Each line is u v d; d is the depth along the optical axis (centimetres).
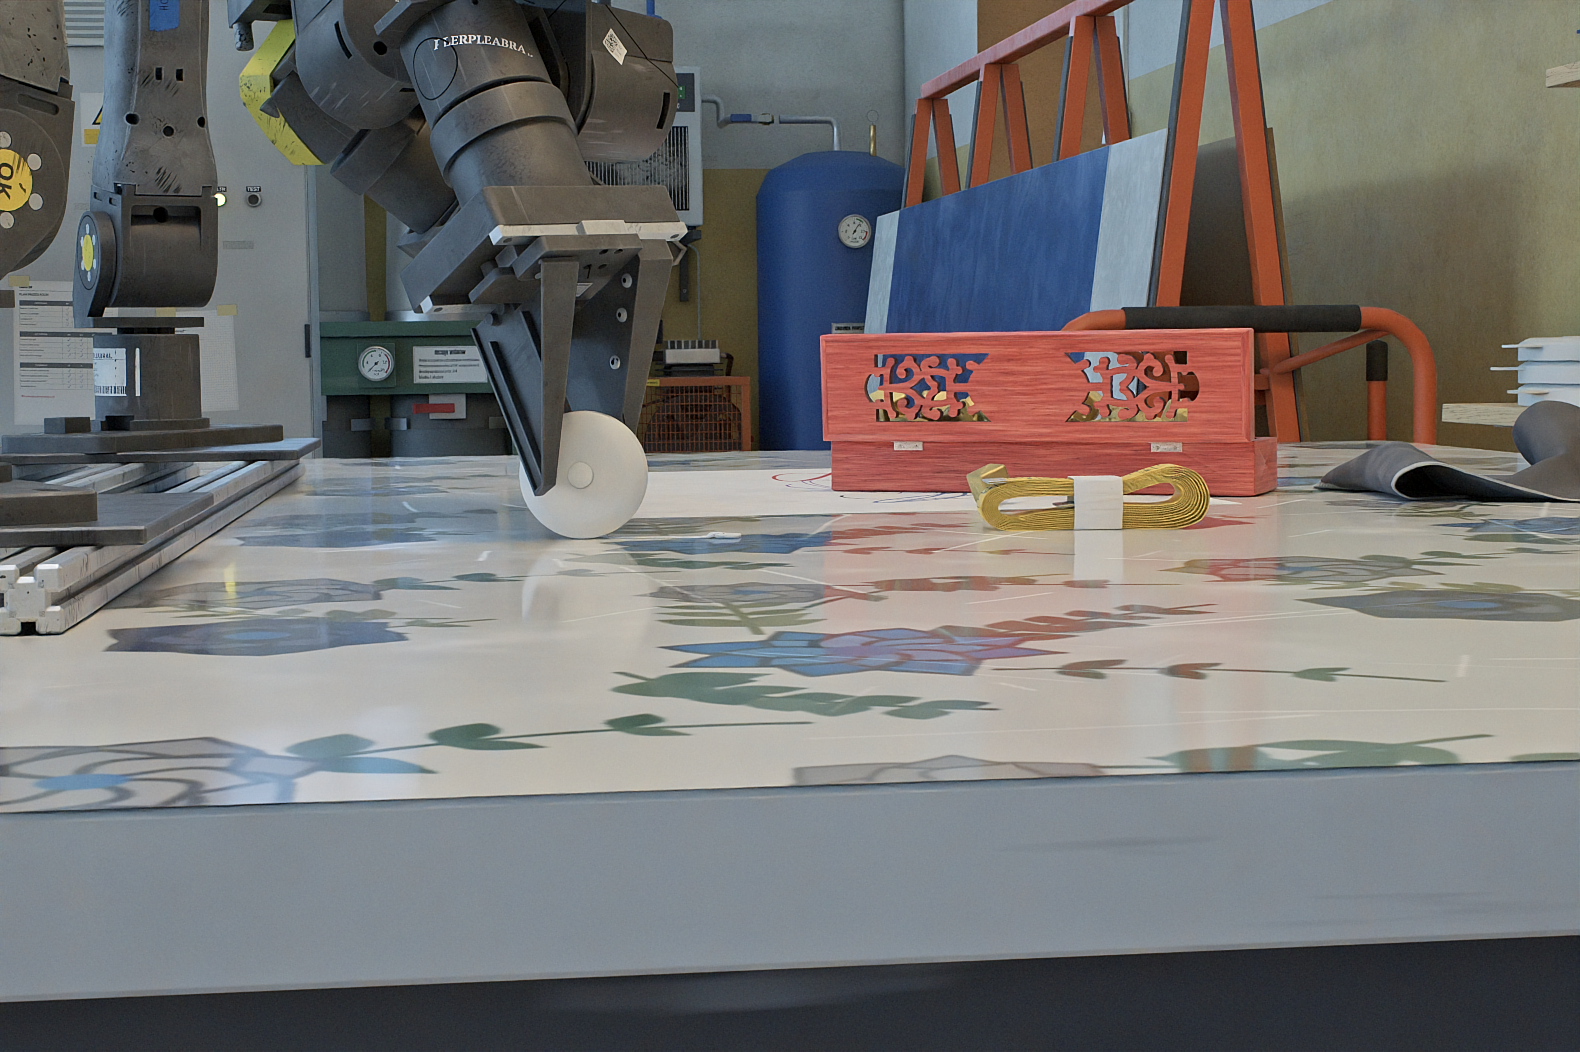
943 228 433.1
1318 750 46.9
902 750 47.5
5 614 68.7
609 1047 44.8
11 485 81.4
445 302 100.6
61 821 42.3
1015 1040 45.7
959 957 44.5
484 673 59.7
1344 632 65.9
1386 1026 46.5
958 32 662.2
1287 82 410.2
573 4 105.7
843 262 686.4
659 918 43.7
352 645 65.7
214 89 501.1
